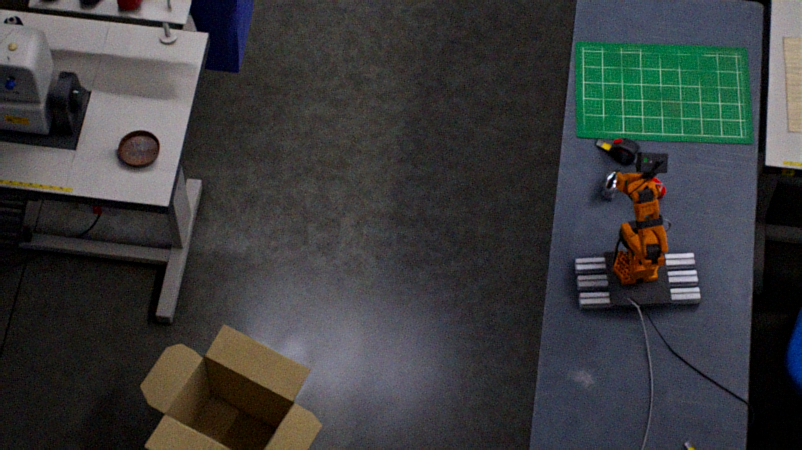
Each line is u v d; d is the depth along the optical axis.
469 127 5.407
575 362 4.197
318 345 5.035
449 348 5.032
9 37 4.304
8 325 5.069
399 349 5.030
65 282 5.130
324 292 5.120
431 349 5.031
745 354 4.210
